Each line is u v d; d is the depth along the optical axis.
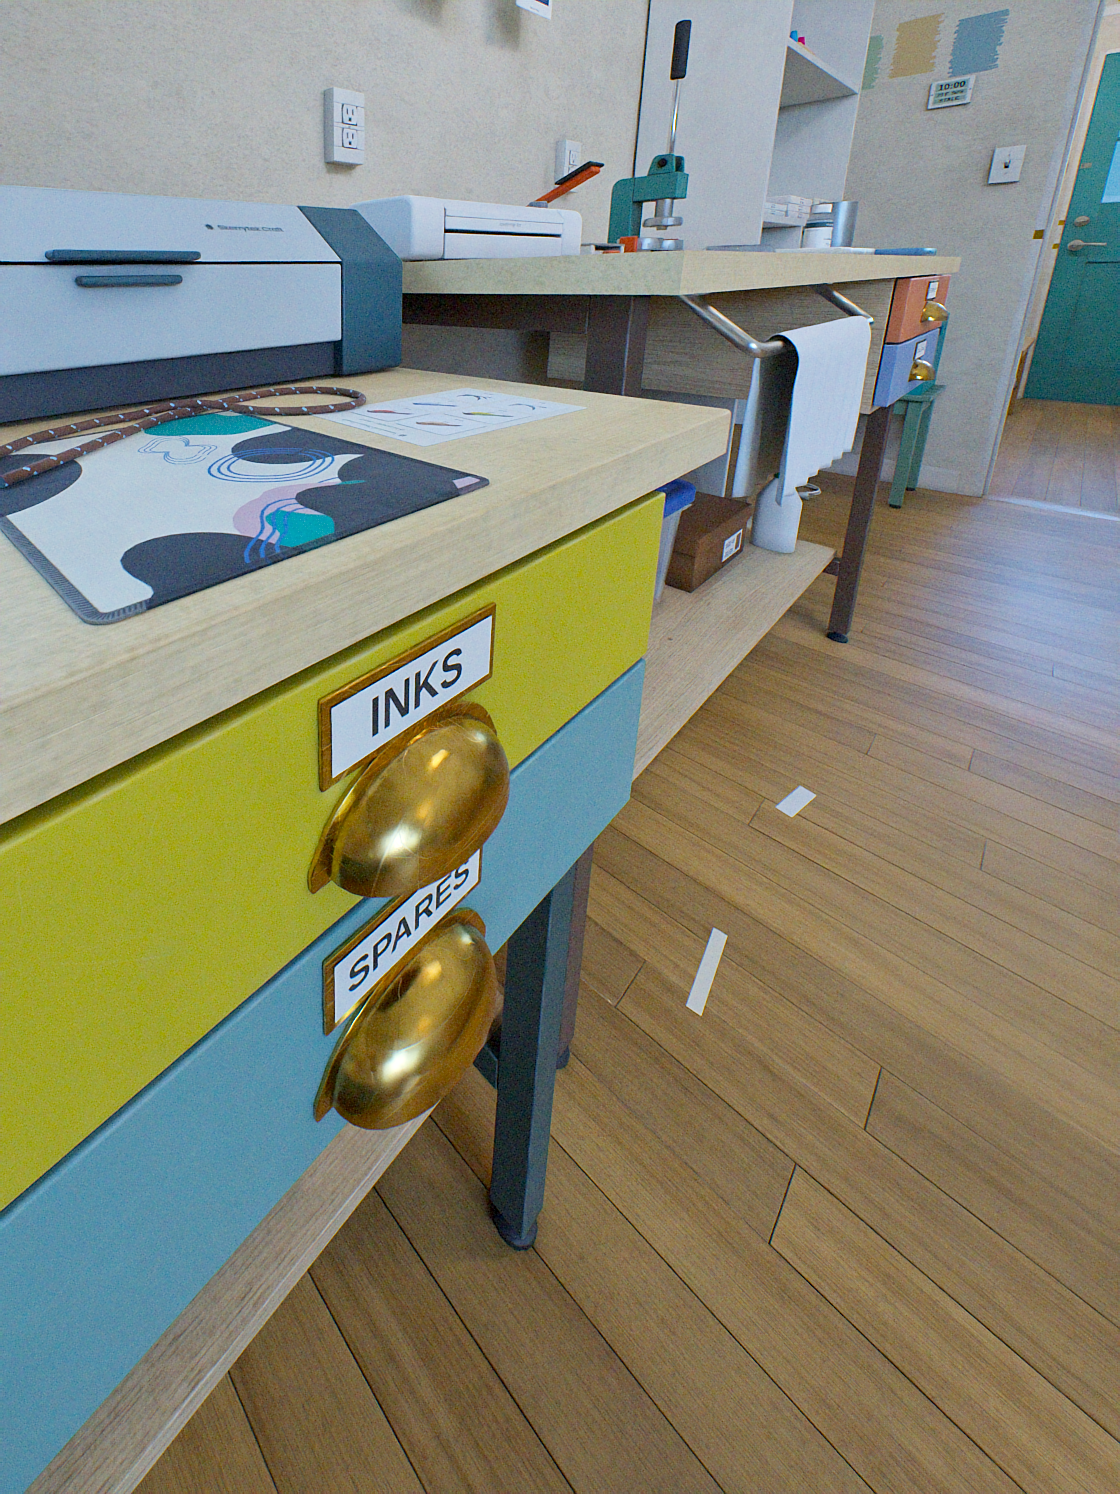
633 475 0.318
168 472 0.288
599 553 0.307
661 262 0.443
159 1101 0.181
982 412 2.337
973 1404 0.488
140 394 0.439
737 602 1.258
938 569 1.825
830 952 0.812
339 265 0.520
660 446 0.333
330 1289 0.550
